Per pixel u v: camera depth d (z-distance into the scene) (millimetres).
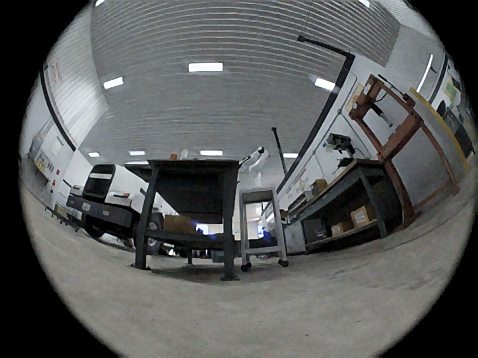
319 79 4512
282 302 262
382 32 2049
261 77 4708
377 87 1140
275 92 5251
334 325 92
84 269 142
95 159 7059
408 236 371
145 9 1604
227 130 6796
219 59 3995
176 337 80
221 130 6766
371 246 728
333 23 2600
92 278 131
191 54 3665
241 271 1086
